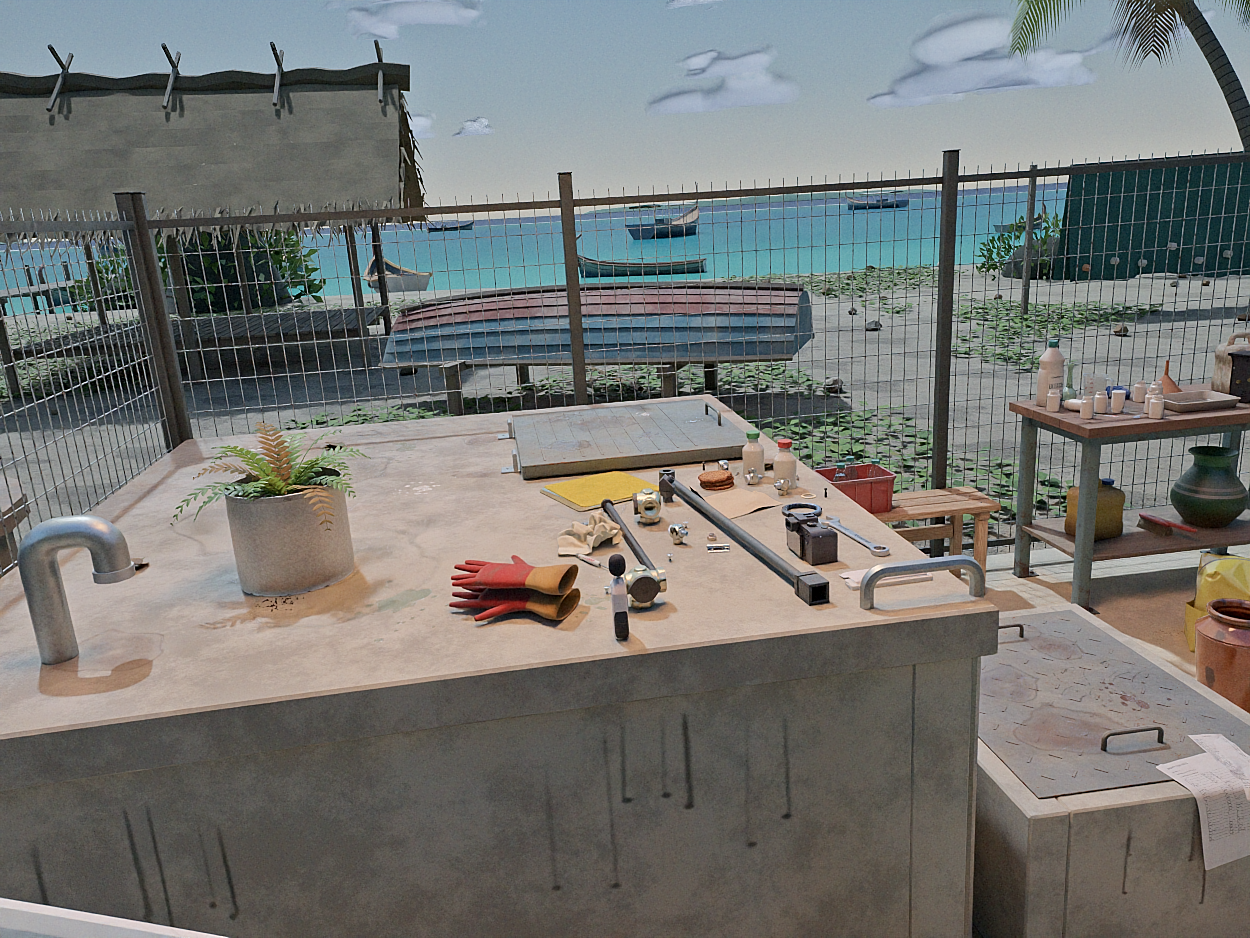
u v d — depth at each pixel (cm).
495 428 343.5
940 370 404.4
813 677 170.9
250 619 187.0
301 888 167.9
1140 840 200.9
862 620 170.2
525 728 167.0
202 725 154.2
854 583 184.2
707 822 178.2
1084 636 269.6
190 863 163.3
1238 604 308.1
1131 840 200.5
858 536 209.5
